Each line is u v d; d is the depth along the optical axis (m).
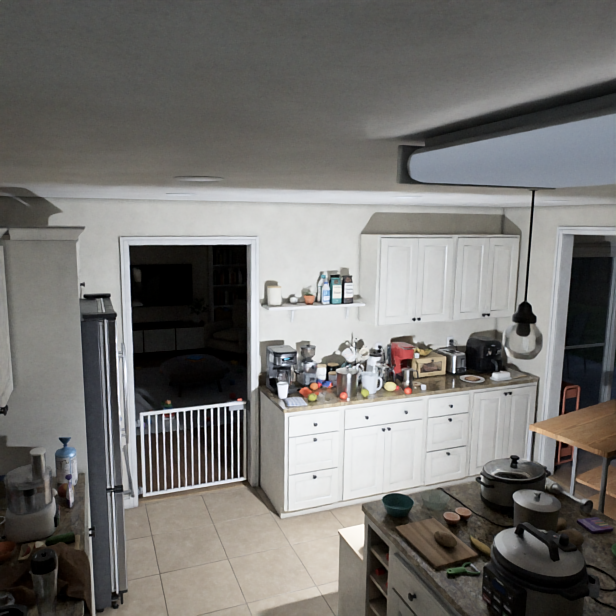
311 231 4.487
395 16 0.429
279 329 4.513
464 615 1.895
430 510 2.555
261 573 3.489
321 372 4.552
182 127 0.942
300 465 4.020
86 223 3.863
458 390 4.464
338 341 4.728
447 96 0.697
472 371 4.975
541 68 0.568
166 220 4.057
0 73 0.605
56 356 2.779
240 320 9.185
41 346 2.747
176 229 4.093
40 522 2.274
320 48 0.509
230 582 3.399
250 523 4.067
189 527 4.007
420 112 0.798
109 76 0.614
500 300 4.883
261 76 0.609
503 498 2.511
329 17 0.432
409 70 0.580
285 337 4.543
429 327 5.049
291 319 4.523
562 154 0.700
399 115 0.822
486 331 5.297
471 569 2.121
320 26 0.452
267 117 0.846
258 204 4.292
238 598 3.255
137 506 4.290
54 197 3.765
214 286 9.122
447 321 5.113
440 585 2.026
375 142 1.097
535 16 0.427
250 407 4.548
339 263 4.622
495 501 2.533
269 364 4.343
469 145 0.862
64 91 0.687
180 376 6.795
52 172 1.839
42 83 0.648
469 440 4.588
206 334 8.809
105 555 3.070
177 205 4.070
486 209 5.085
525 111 0.785
